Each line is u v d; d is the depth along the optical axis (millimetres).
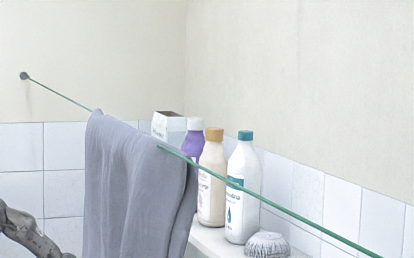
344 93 1624
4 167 2350
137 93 2472
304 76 1784
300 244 1816
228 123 2199
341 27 1628
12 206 2374
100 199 1416
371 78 1529
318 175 1733
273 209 1946
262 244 1738
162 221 1127
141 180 1142
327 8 1680
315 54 1734
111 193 1280
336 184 1662
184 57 2512
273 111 1935
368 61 1537
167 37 2483
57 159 2406
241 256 1755
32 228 1898
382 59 1491
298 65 1809
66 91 2390
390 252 1476
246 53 2076
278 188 1918
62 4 2351
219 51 2248
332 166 1676
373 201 1530
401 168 1441
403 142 1434
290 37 1843
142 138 1177
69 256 1941
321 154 1719
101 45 2410
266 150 1980
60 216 2432
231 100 2176
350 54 1599
